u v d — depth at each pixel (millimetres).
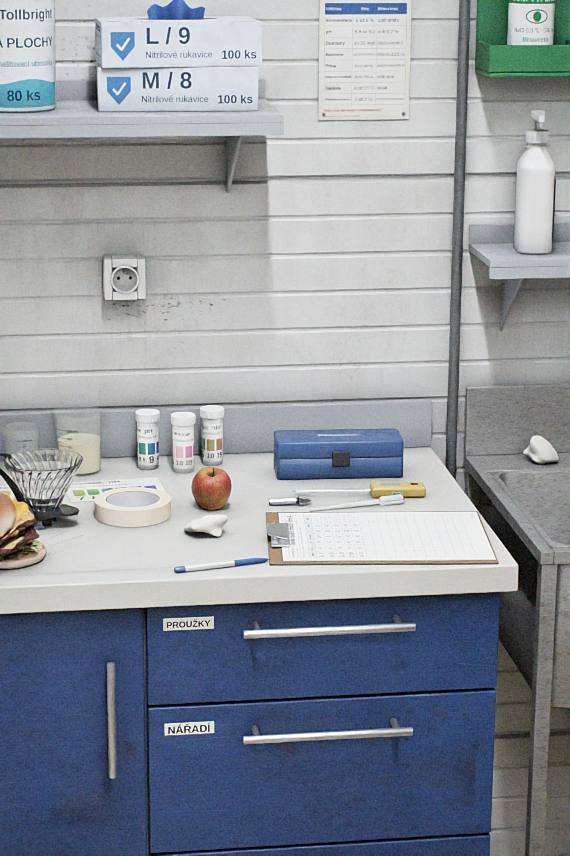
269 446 3219
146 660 2716
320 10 3063
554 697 2907
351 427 3230
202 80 2903
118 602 2636
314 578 2666
